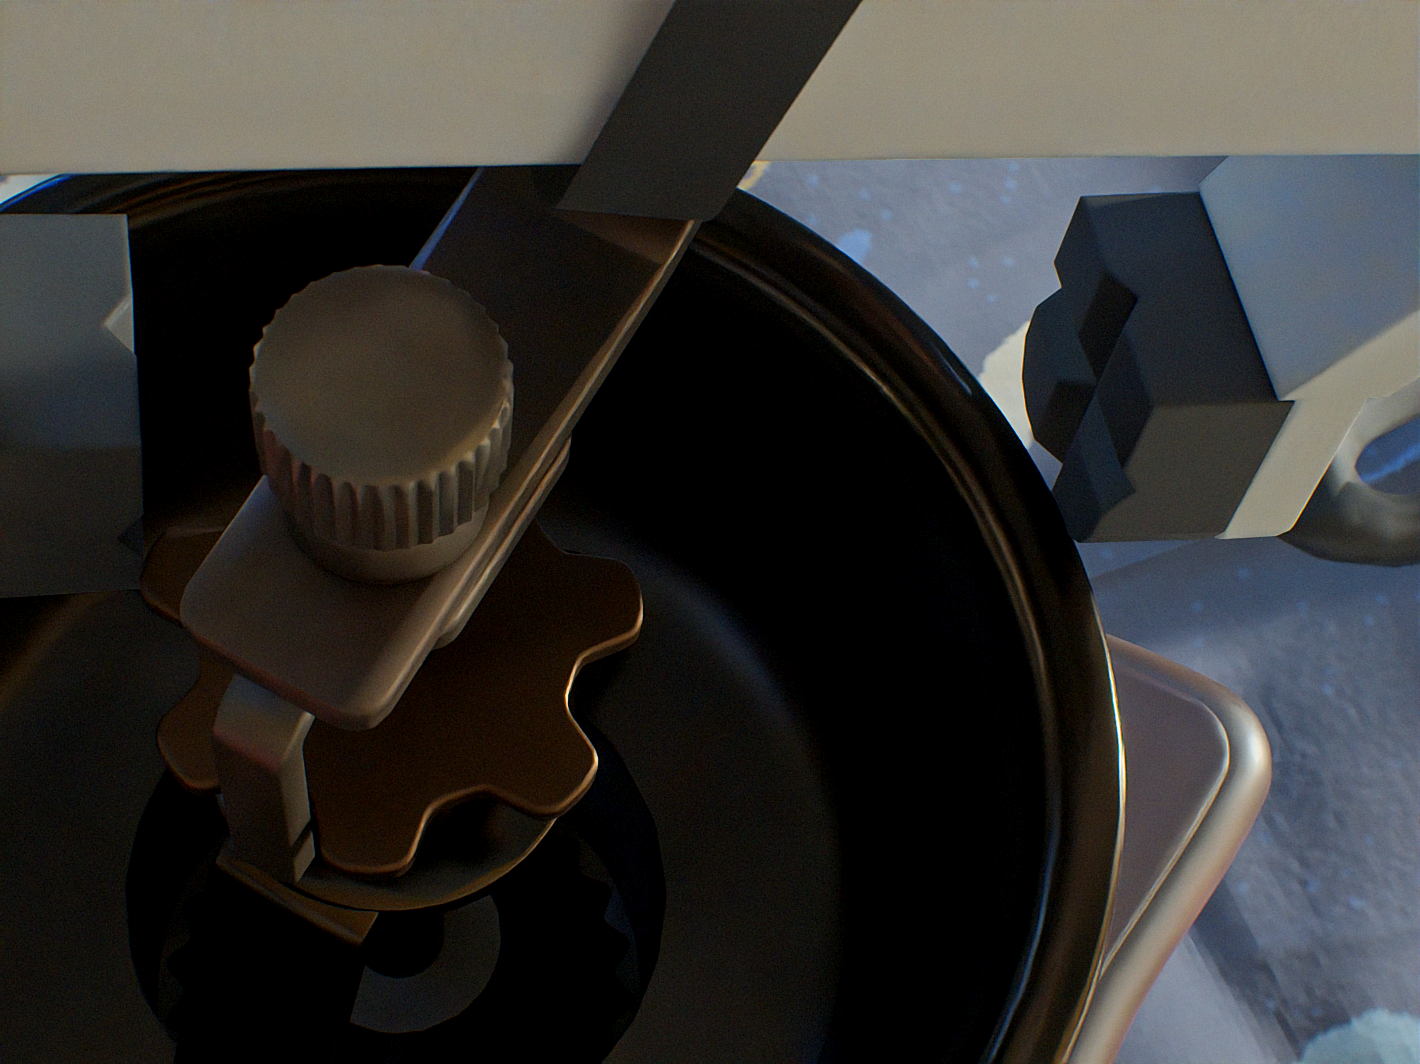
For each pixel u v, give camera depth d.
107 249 0.154
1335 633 0.358
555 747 0.149
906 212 0.380
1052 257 0.380
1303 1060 0.332
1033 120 0.123
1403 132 0.129
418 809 0.146
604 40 0.113
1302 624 0.358
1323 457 0.167
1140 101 0.123
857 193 0.381
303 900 0.161
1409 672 0.357
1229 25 0.119
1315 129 0.127
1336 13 0.120
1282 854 0.344
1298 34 0.120
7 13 0.106
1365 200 0.159
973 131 0.123
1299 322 0.161
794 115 0.120
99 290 0.152
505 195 0.143
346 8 0.109
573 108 0.117
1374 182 0.159
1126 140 0.126
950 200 0.382
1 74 0.109
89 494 0.148
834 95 0.119
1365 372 0.160
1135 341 0.163
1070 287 0.172
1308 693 0.354
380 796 0.146
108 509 0.150
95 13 0.107
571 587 0.153
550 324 0.140
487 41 0.112
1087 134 0.125
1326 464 0.168
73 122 0.112
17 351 0.148
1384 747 0.352
